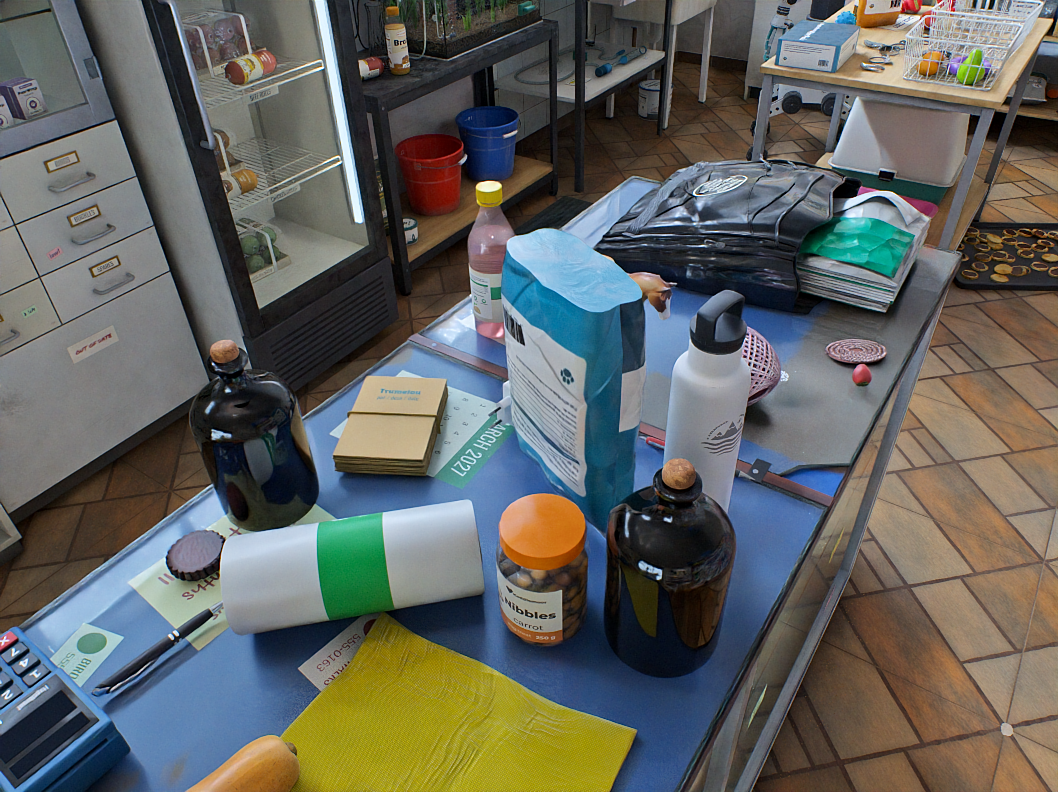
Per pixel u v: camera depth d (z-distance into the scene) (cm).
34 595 194.7
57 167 186.0
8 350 190.9
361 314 260.6
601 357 66.3
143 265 212.8
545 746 65.8
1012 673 170.5
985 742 158.9
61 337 200.7
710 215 121.3
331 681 71.3
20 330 191.6
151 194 214.1
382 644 74.2
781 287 114.5
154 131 196.8
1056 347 261.5
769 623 75.7
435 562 72.3
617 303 65.1
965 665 172.3
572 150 405.3
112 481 225.3
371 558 71.7
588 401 69.1
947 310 280.5
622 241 126.5
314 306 241.8
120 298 210.5
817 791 152.5
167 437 239.6
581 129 347.2
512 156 342.3
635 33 455.5
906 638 178.0
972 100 224.8
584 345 66.3
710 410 73.2
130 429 226.4
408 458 90.0
